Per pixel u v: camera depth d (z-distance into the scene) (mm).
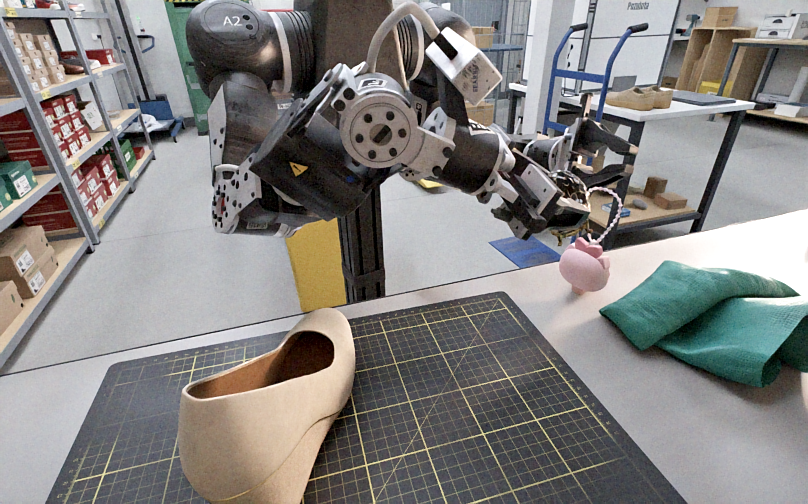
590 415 360
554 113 2398
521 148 635
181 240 2648
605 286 536
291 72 530
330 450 337
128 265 2390
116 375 415
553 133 2460
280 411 244
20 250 1906
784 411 364
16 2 2255
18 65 2103
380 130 293
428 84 680
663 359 422
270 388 237
